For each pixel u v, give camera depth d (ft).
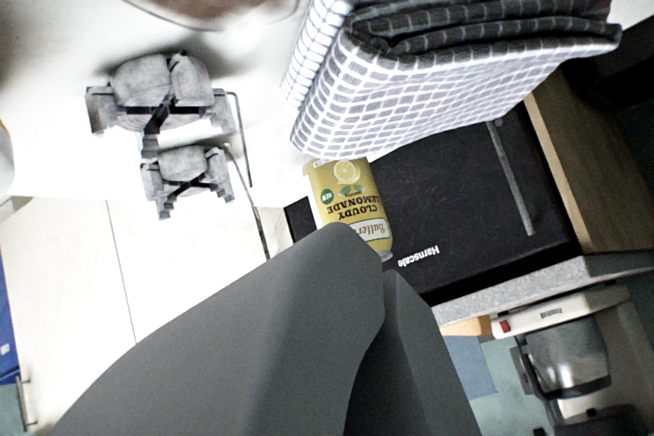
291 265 0.408
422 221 4.046
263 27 1.320
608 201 3.990
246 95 1.585
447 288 4.023
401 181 4.146
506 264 3.730
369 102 1.260
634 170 4.933
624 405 4.230
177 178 1.771
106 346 6.013
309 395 0.333
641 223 4.439
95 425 0.427
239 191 2.260
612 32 1.232
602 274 3.510
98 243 6.140
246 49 1.382
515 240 3.687
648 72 4.839
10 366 8.807
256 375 0.320
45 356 6.625
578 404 4.598
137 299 5.763
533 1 1.185
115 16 1.153
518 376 5.483
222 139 1.795
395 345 0.453
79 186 1.826
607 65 4.097
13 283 7.052
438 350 0.492
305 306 0.372
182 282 5.413
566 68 4.500
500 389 5.744
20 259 6.980
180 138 1.712
